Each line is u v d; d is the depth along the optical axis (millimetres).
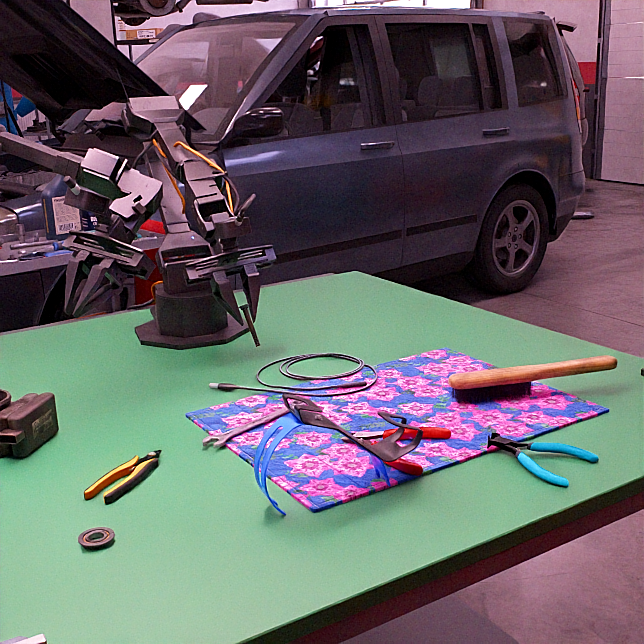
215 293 1430
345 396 1286
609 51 9475
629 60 9271
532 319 4786
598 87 9678
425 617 1887
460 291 5412
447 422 1181
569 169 5448
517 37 10738
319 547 895
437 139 4636
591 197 8785
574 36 9972
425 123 4584
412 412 1219
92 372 1439
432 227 4691
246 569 860
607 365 1267
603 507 993
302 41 4087
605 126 9697
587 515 996
